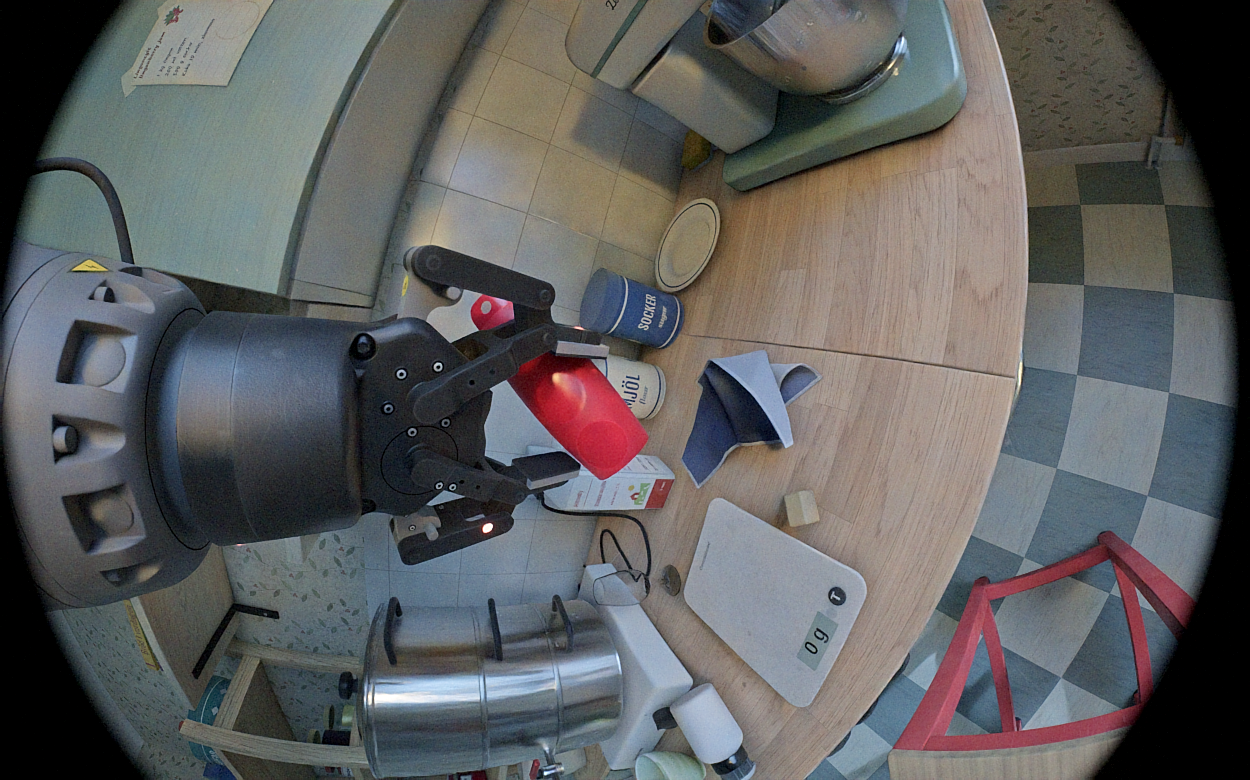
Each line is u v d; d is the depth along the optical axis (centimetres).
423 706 25.2
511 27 44.0
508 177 50.9
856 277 29.4
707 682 34.1
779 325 38.1
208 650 25.3
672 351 58.0
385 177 34.7
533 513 64.2
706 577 37.9
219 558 35.0
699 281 54.3
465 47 42.3
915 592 18.7
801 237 36.4
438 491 12.2
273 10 12.2
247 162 15.7
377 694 23.7
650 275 66.5
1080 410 39.8
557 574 69.4
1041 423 48.6
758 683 28.2
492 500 15.7
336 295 30.8
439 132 44.2
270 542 41.7
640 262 65.0
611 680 36.7
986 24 13.2
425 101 37.2
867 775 52.2
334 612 48.4
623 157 59.1
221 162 14.5
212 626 28.7
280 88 15.3
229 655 33.6
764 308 40.6
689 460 46.8
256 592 40.2
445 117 43.9
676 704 30.4
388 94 25.6
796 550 28.4
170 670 15.7
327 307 29.1
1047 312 49.1
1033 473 48.4
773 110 35.7
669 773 26.0
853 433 27.5
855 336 28.9
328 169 20.9
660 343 57.8
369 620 51.1
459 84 43.4
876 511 23.8
